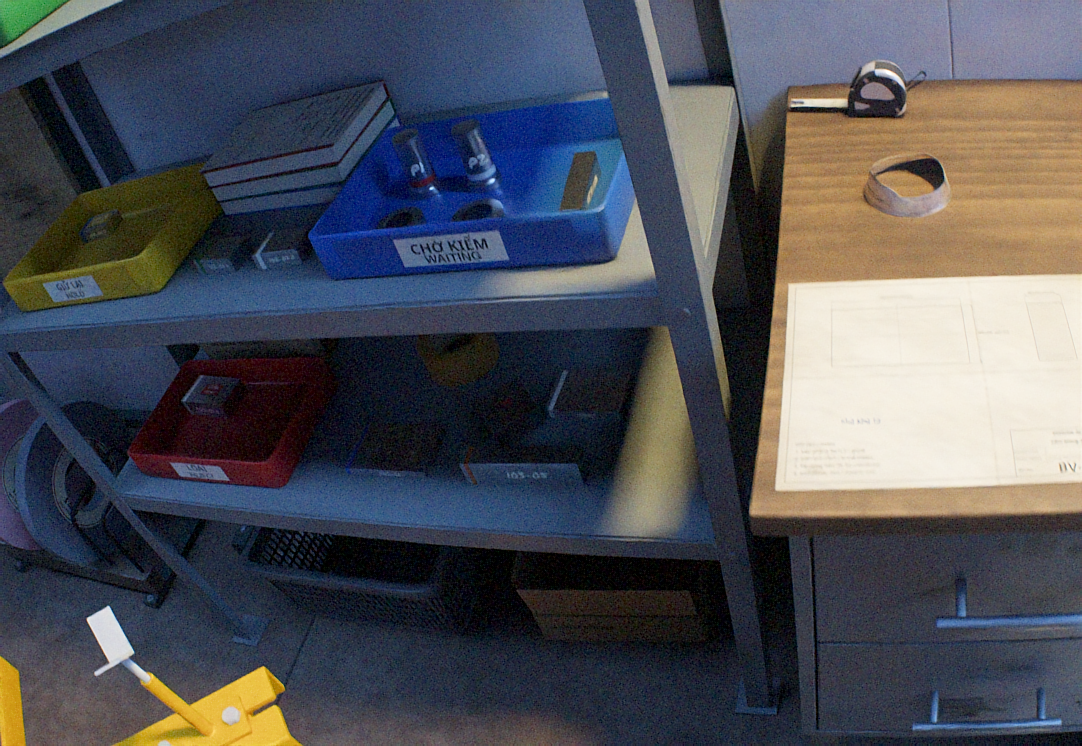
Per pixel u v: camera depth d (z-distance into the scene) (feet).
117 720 4.850
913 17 2.791
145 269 3.061
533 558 4.559
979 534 1.681
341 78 3.616
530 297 2.478
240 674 4.938
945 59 2.864
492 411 3.730
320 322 2.763
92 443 5.608
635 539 3.186
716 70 3.164
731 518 2.932
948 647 2.202
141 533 4.407
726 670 4.207
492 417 3.703
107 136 4.151
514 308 2.506
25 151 4.102
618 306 2.402
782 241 2.453
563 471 3.394
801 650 2.375
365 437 3.915
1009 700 2.362
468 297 2.540
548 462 3.389
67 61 2.226
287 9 3.415
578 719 4.226
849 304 2.189
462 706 4.448
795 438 1.926
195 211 3.322
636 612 4.245
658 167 2.045
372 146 3.078
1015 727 2.206
